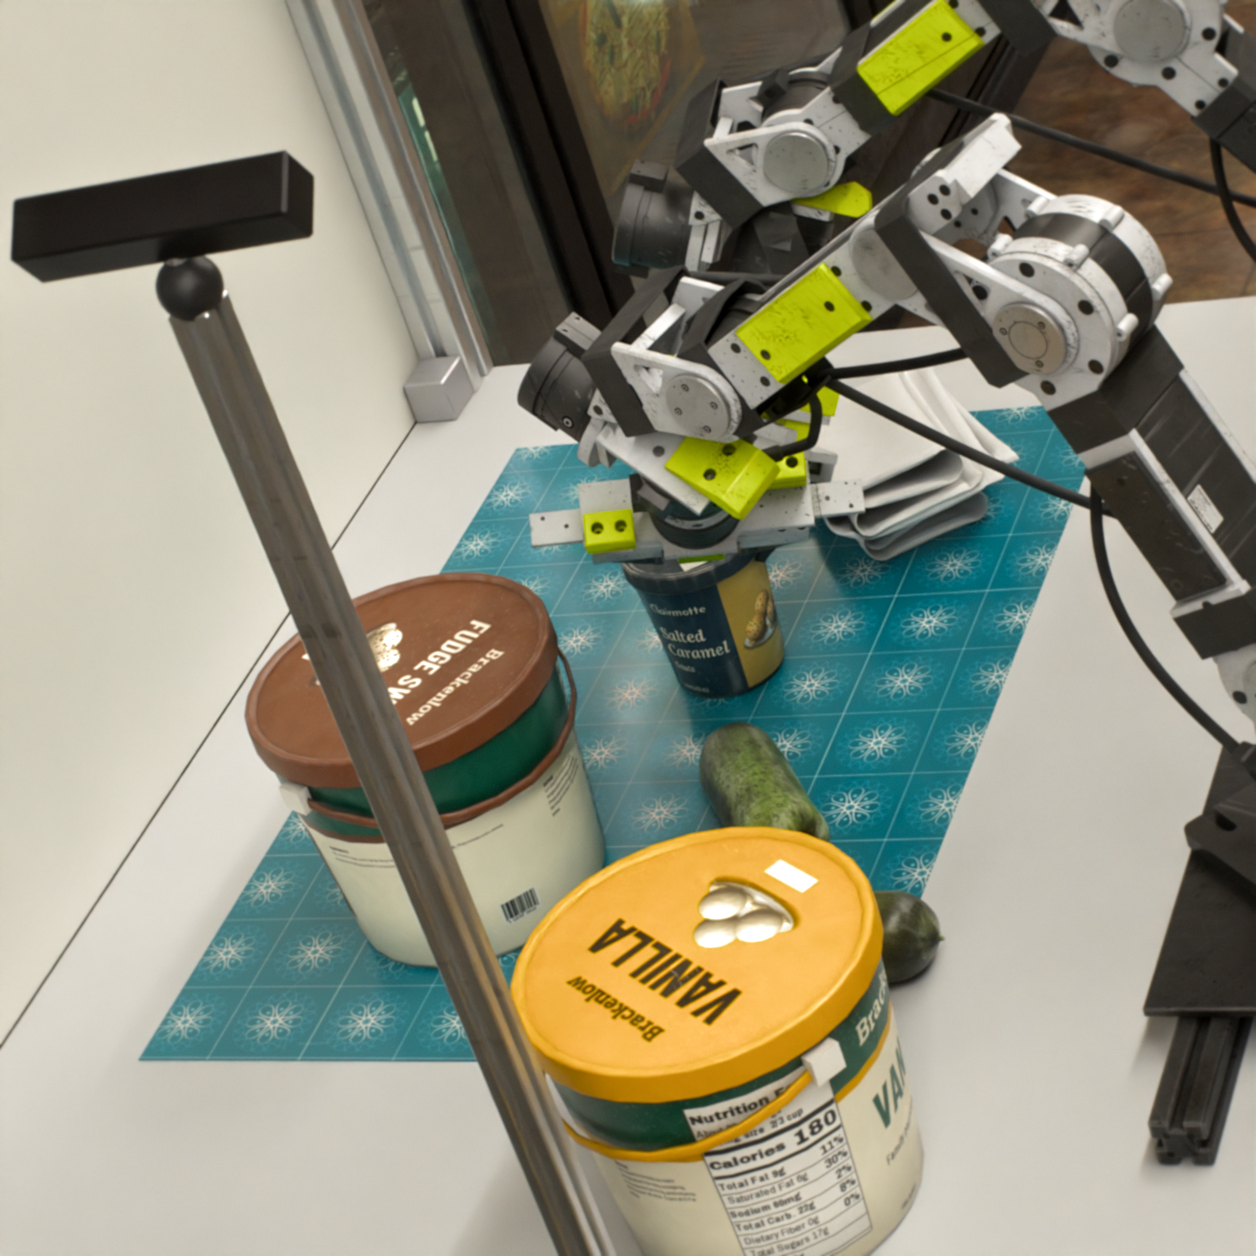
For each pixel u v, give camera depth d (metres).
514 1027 1.591
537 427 2.628
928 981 1.941
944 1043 1.893
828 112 2.105
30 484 2.217
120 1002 2.157
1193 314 2.477
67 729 2.240
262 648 2.467
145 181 1.361
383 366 2.652
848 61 2.101
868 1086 1.728
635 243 2.190
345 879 2.071
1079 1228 1.743
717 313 1.875
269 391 2.495
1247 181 4.190
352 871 2.055
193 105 2.420
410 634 2.086
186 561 2.381
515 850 2.040
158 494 2.353
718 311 1.876
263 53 2.512
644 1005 1.720
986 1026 1.894
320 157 2.580
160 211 1.354
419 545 2.530
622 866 1.821
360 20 2.565
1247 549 1.758
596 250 3.192
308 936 2.155
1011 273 1.704
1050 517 2.306
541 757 2.033
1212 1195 1.735
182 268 1.373
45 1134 2.065
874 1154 1.746
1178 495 1.735
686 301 1.945
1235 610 1.744
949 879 2.013
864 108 2.092
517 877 2.050
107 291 2.309
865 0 3.807
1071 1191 1.767
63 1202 2.006
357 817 2.004
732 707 2.229
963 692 2.166
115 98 2.330
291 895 2.198
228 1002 2.121
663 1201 1.738
